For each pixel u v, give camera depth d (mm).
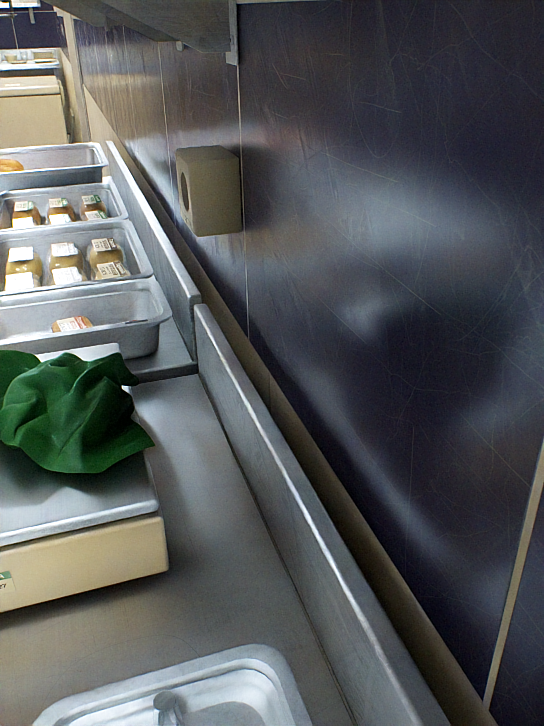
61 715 420
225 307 800
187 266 1033
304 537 478
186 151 654
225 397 693
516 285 254
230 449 703
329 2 373
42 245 1217
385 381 386
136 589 535
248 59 540
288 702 425
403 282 344
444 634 367
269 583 539
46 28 6440
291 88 455
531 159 234
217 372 715
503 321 266
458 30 262
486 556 309
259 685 448
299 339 534
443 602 361
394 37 311
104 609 518
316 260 465
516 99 236
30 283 1013
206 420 754
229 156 628
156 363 877
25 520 488
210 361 747
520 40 229
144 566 529
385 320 372
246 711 440
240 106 587
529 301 248
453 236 291
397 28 307
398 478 391
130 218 1463
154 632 498
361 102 356
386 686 363
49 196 1494
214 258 815
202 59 698
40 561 493
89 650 485
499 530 295
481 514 307
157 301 907
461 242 286
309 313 499
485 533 307
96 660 477
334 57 379
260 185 568
